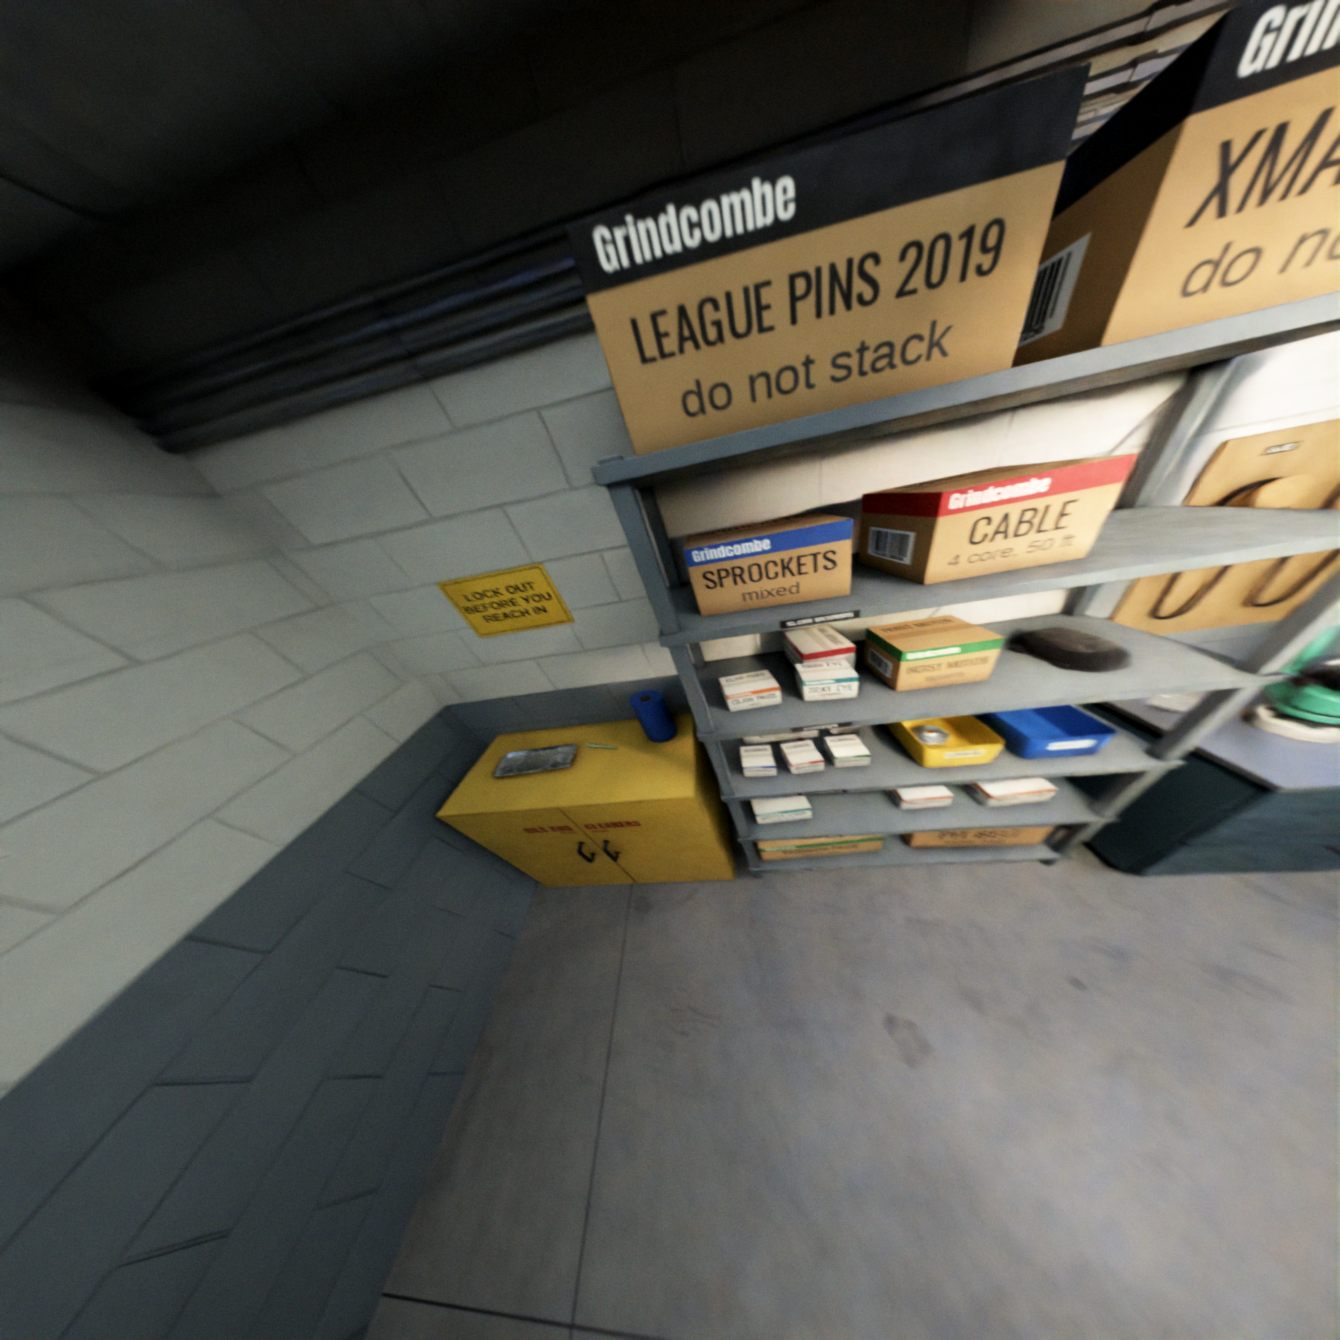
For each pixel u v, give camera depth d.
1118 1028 0.960
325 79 0.366
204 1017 0.674
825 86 0.496
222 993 0.702
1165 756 0.865
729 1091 0.992
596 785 1.122
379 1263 0.829
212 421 0.785
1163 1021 0.956
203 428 0.794
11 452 0.620
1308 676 0.863
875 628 0.899
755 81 0.495
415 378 0.708
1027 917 1.212
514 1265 0.819
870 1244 0.762
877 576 0.724
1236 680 0.681
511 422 0.771
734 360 0.412
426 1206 0.916
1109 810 1.046
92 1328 0.514
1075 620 0.985
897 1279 0.725
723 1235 0.803
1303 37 0.281
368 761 1.075
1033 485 0.521
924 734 1.067
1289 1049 0.879
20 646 0.586
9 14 0.298
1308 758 0.846
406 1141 0.937
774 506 0.874
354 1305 0.773
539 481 0.850
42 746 0.583
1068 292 0.424
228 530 0.884
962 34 0.469
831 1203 0.813
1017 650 0.899
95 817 0.614
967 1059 0.962
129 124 0.368
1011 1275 0.707
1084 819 1.075
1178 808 1.018
